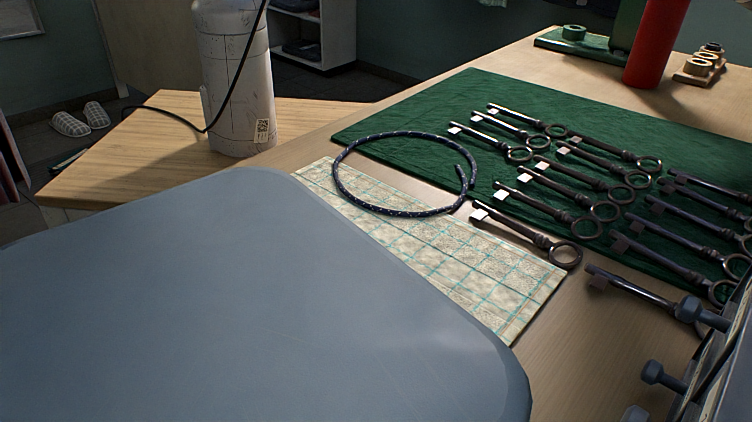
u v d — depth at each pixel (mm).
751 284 262
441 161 549
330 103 860
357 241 342
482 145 584
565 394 317
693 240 446
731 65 868
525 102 693
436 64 2863
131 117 790
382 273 316
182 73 2194
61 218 623
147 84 2488
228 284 304
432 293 303
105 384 245
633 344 352
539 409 307
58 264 314
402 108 662
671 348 350
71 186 624
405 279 313
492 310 369
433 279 394
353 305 293
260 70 644
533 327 362
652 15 707
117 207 367
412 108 663
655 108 701
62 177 640
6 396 238
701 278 389
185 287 301
